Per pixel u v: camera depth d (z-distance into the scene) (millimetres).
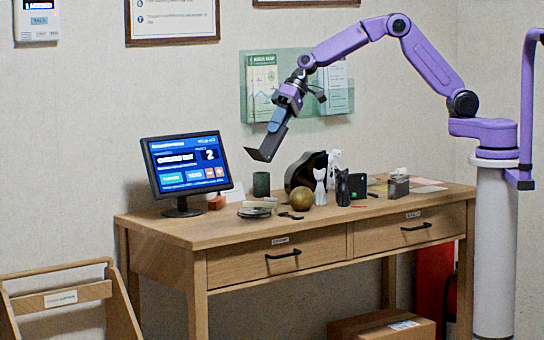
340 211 2950
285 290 3391
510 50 3543
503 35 3561
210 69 3099
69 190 2862
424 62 2772
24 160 2767
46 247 2840
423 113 3683
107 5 2861
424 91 3672
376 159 3569
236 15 3132
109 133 2917
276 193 3238
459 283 3337
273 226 2771
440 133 3750
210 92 3110
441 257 3762
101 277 2960
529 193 3547
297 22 3280
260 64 3177
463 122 2785
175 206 3033
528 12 3460
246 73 3164
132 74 2938
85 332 2950
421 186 3319
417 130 3675
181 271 2720
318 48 2758
